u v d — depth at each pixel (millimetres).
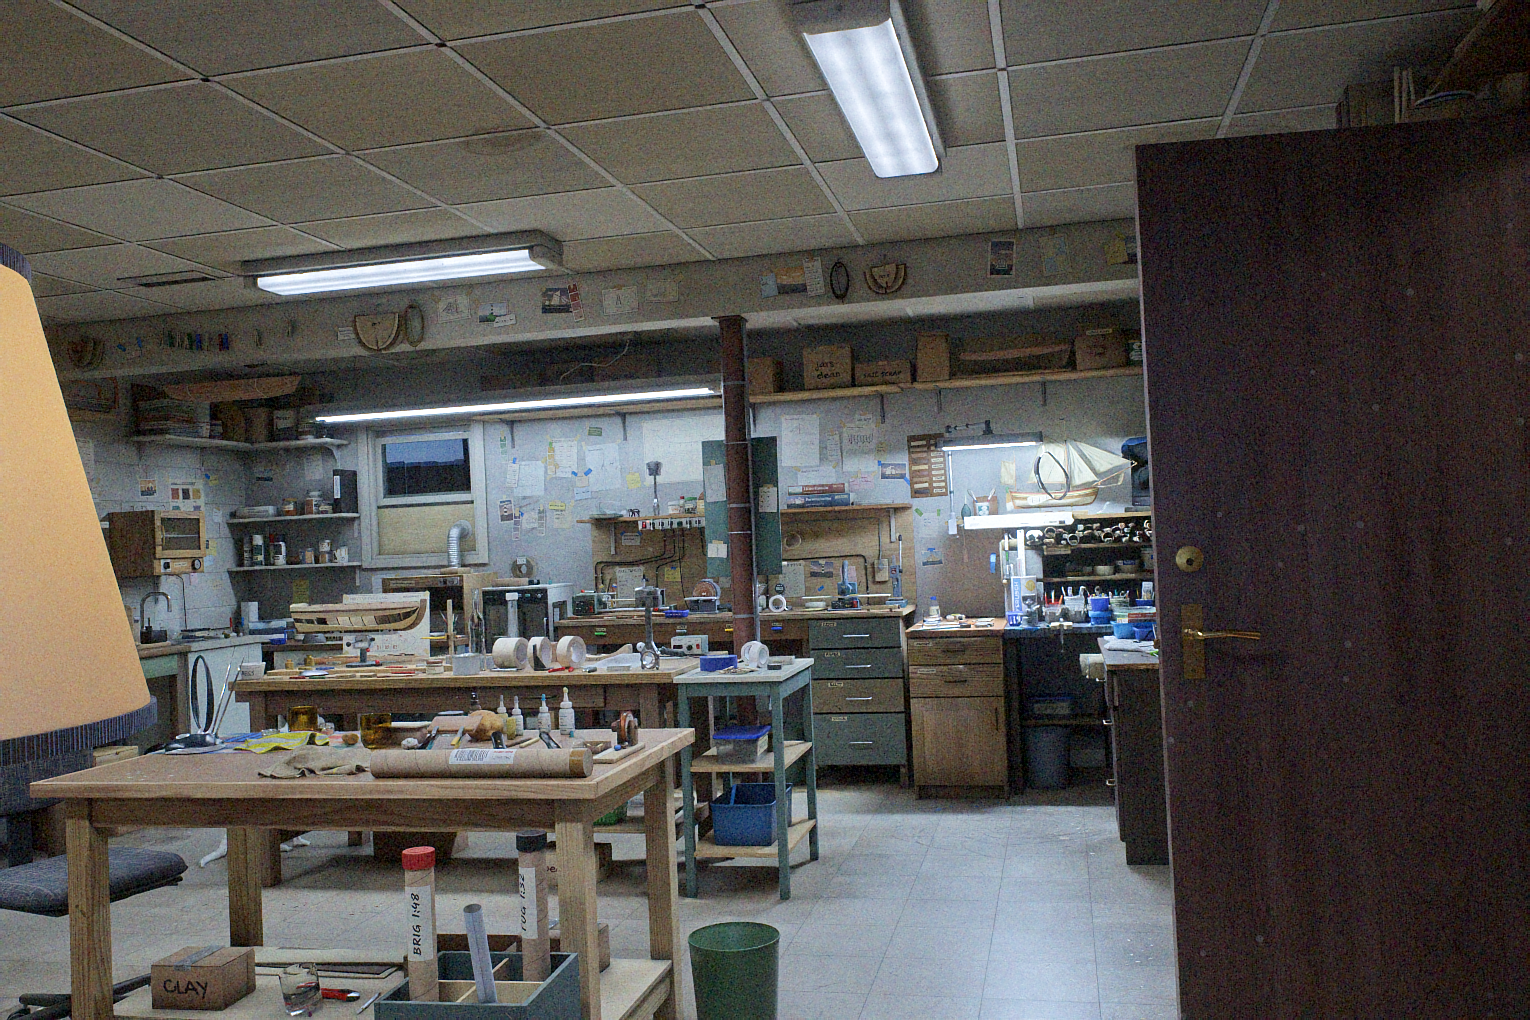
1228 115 3620
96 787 2921
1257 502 2546
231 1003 3066
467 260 4636
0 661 413
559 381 6822
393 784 2746
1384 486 2515
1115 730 4690
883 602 6878
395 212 4236
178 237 4428
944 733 5939
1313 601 2529
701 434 7155
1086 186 4303
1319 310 2537
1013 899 4297
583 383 7055
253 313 5651
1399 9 2922
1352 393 2526
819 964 3727
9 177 3686
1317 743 2524
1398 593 2509
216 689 6664
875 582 6889
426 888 2430
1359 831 2511
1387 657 2509
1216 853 2546
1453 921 2485
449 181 3921
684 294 5184
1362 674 2515
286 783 2807
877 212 4534
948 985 3505
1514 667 2479
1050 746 6061
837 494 6747
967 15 2848
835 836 5328
